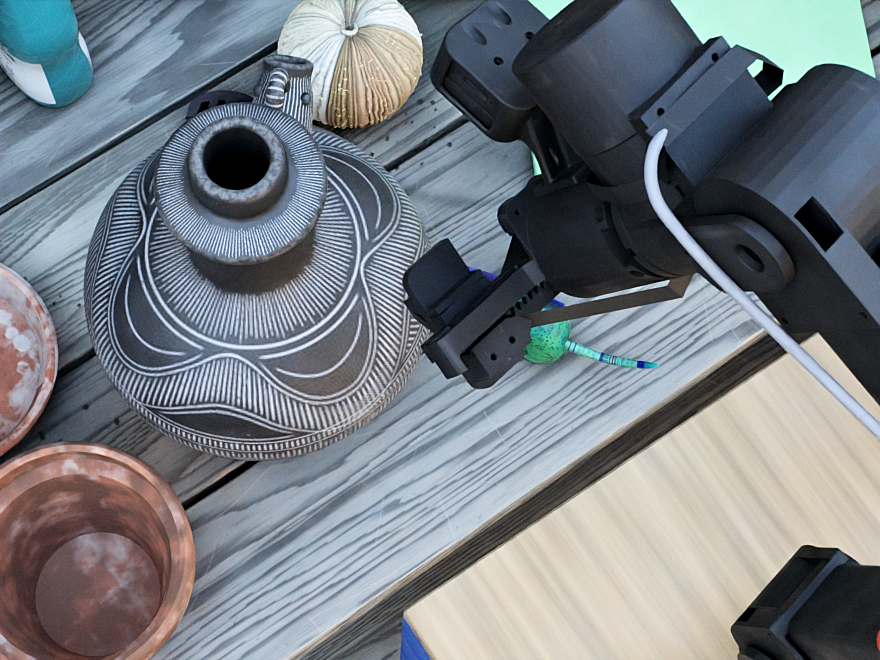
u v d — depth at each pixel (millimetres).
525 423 1046
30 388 1034
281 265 863
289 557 1014
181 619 1000
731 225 578
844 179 565
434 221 1087
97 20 1124
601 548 1068
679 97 610
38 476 938
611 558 1066
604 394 1054
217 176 842
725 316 1073
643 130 610
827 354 1115
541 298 732
